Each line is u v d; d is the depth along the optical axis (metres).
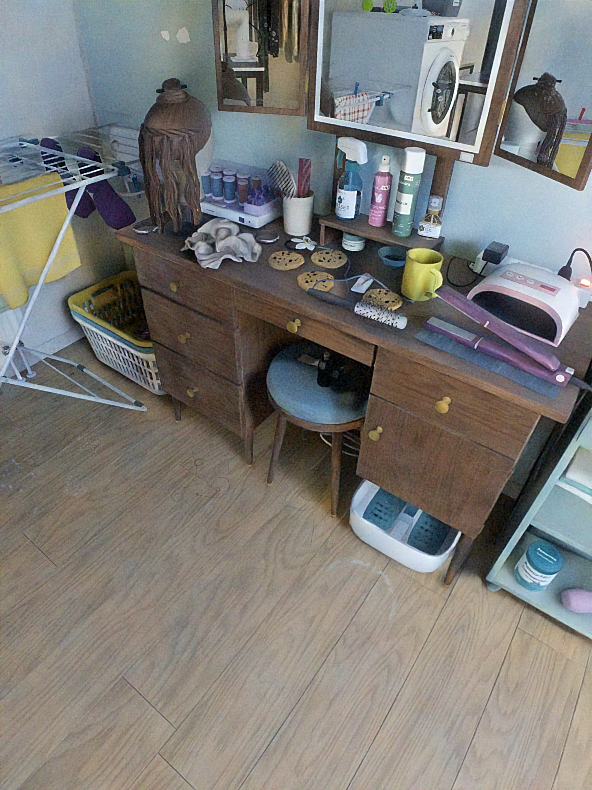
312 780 0.999
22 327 1.280
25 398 1.885
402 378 0.987
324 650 1.210
